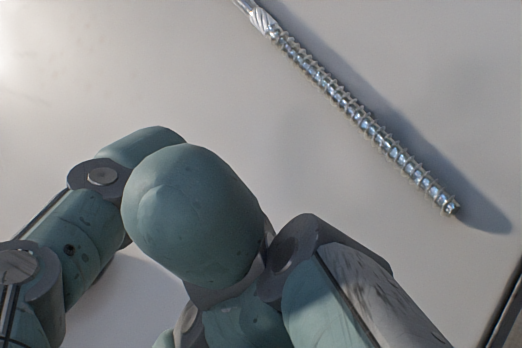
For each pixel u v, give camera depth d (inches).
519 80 8.02
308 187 9.38
